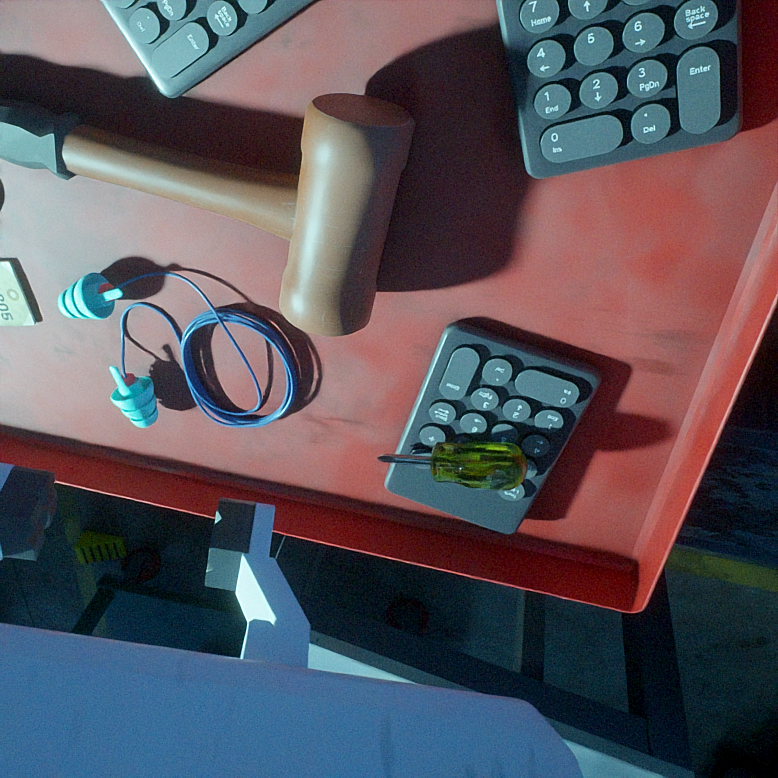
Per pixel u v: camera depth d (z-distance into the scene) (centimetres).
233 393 49.7
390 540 49.8
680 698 64.1
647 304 37.7
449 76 34.5
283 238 41.9
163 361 50.0
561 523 47.5
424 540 49.7
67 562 248.1
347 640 63.5
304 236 36.0
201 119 39.4
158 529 222.8
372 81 35.6
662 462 42.7
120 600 214.4
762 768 201.7
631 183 34.7
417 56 34.4
